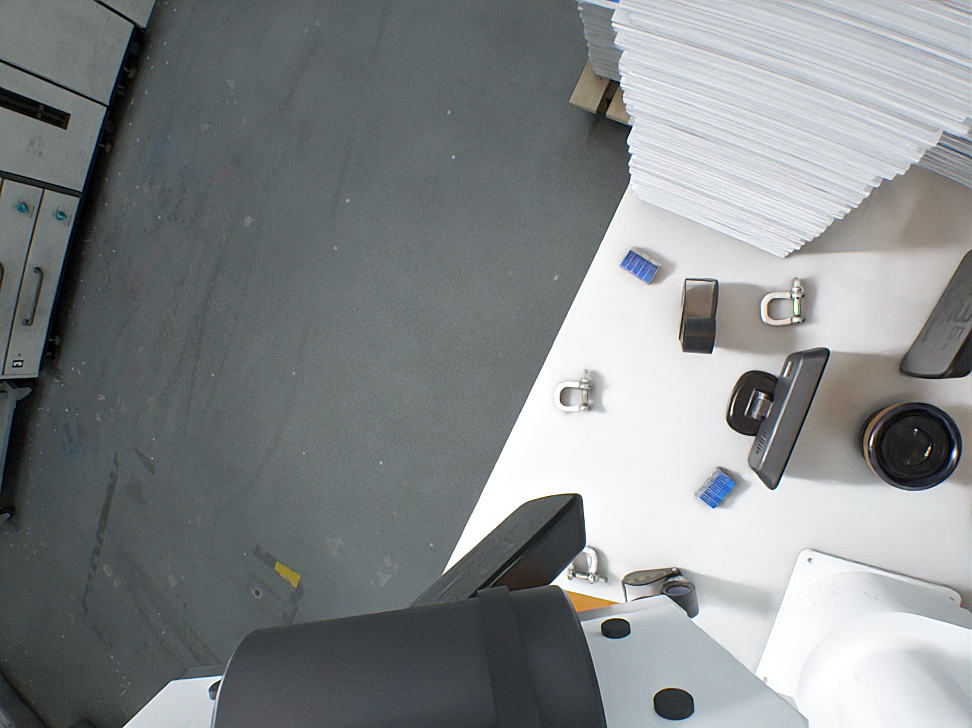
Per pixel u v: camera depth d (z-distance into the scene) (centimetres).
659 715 7.0
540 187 130.9
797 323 37.1
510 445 46.1
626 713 7.2
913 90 14.3
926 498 35.6
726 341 39.8
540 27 128.0
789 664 34.8
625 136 123.2
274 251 159.4
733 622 40.8
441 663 7.1
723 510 40.6
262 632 8.2
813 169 22.8
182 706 8.8
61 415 202.0
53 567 212.4
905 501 36.1
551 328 132.4
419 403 146.0
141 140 177.1
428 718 6.6
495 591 8.5
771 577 39.6
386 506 151.7
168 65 171.0
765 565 39.8
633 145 30.2
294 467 161.9
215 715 6.6
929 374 31.1
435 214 140.8
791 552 39.1
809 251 37.4
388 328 147.7
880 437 33.6
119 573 195.9
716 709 6.9
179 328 175.1
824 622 33.1
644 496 42.6
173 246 173.9
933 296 34.7
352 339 151.9
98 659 206.3
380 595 154.6
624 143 123.4
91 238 189.1
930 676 26.6
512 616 7.7
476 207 136.8
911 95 14.7
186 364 174.9
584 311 43.3
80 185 174.9
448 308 141.3
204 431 174.0
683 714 6.8
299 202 155.2
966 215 33.6
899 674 27.4
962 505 34.8
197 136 167.7
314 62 150.7
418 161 141.5
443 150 138.9
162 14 171.2
